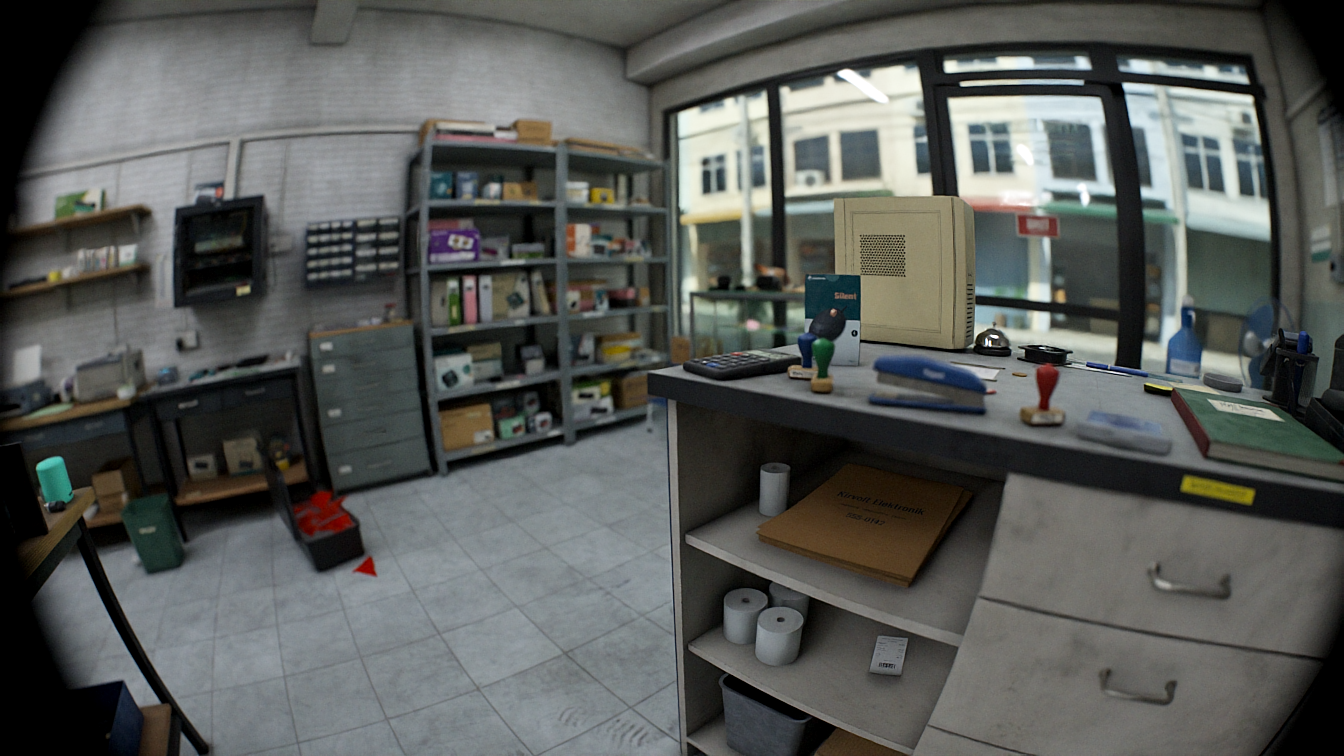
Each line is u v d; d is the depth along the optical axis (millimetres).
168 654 672
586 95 3375
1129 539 300
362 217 2402
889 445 481
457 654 1198
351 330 2140
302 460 2097
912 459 1033
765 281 2612
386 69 2260
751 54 3029
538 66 3039
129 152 1072
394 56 2269
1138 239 1598
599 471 2749
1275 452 187
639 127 3777
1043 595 367
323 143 2098
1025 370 690
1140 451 304
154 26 914
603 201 3207
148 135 1154
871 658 738
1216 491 224
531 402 3173
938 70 2186
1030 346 800
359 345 2183
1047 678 352
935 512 737
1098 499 327
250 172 1780
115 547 990
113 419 982
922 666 689
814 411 542
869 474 913
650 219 3989
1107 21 1327
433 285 2697
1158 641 258
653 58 3334
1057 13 1529
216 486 1577
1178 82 1106
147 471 1413
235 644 885
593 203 3083
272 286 2038
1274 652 143
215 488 1554
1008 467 390
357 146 2271
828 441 1079
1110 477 313
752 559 696
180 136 1336
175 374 1391
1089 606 326
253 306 1959
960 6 1932
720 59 3223
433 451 2635
